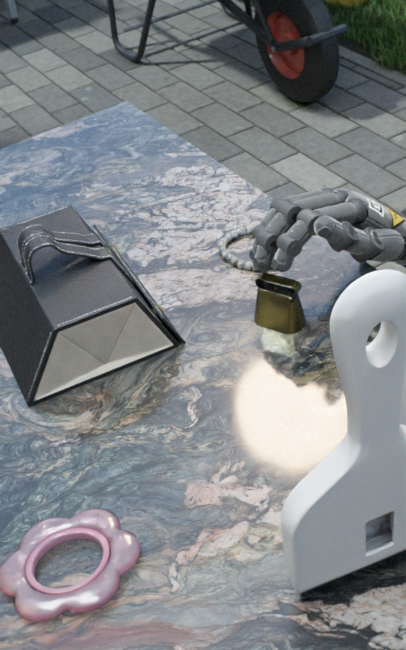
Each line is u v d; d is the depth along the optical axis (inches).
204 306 31.02
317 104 104.80
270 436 25.93
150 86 114.51
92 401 27.99
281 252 28.08
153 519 24.09
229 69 115.62
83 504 24.79
